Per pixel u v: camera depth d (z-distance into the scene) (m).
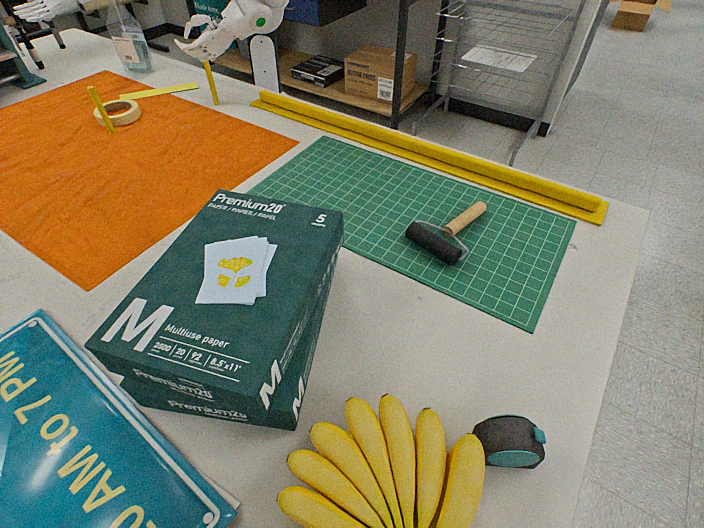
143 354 0.424
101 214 0.771
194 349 0.428
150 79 1.211
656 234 2.015
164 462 0.455
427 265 0.668
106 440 0.473
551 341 0.568
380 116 2.902
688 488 1.231
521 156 2.520
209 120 1.027
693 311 1.688
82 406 0.502
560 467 0.455
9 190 0.828
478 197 0.793
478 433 0.444
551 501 0.432
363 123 0.941
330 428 0.422
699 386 1.458
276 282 0.492
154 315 0.459
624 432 1.349
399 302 0.619
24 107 1.088
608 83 3.249
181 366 0.414
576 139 2.654
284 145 0.939
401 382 0.528
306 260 0.517
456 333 0.579
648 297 1.741
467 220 0.715
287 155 0.911
